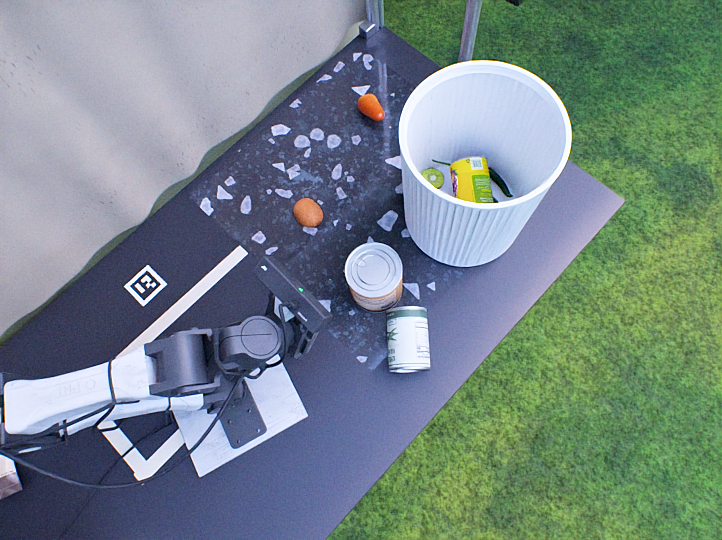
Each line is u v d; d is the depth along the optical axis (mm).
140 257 1064
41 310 1150
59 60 745
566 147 756
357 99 1156
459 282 1013
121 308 1031
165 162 1042
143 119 922
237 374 661
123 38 800
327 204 1079
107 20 760
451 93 872
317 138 1130
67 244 994
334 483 910
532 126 879
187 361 643
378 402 950
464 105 911
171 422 933
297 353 779
